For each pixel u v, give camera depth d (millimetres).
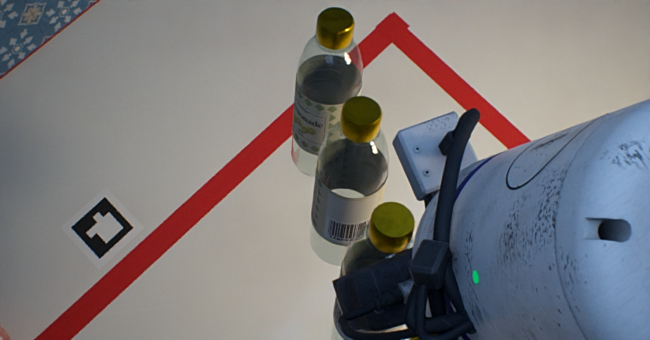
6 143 1034
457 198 347
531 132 1064
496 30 1113
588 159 247
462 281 324
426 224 373
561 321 254
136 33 1092
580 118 1074
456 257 328
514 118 1070
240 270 991
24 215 1004
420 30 1109
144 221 1007
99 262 988
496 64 1096
